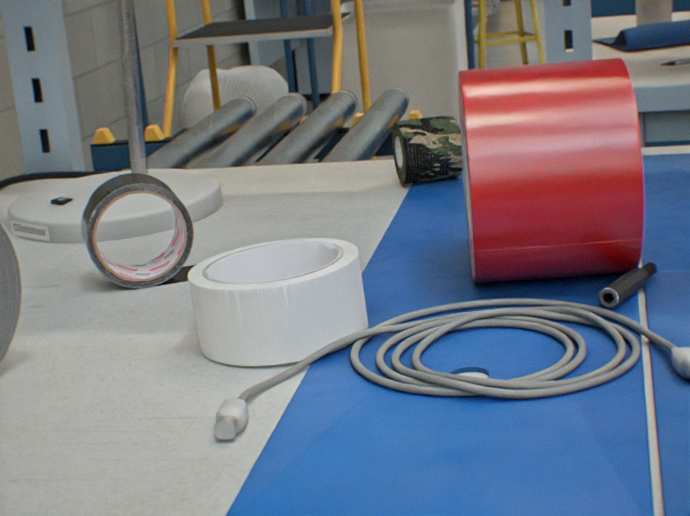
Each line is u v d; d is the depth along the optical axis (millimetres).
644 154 1177
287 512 572
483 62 7148
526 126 782
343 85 4652
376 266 911
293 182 1195
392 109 2082
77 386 750
